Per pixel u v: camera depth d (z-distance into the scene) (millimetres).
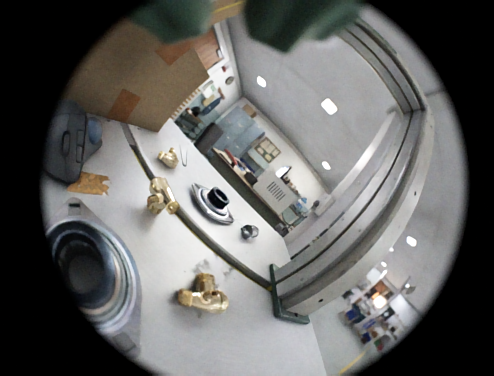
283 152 3813
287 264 187
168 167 197
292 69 1244
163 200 103
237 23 791
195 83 208
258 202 846
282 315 107
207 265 119
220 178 423
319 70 946
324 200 636
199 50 1132
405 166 102
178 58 119
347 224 153
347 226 152
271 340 67
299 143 3350
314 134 2319
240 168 1121
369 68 449
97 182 56
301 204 3681
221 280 115
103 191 60
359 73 584
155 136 220
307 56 866
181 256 101
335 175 2820
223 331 58
